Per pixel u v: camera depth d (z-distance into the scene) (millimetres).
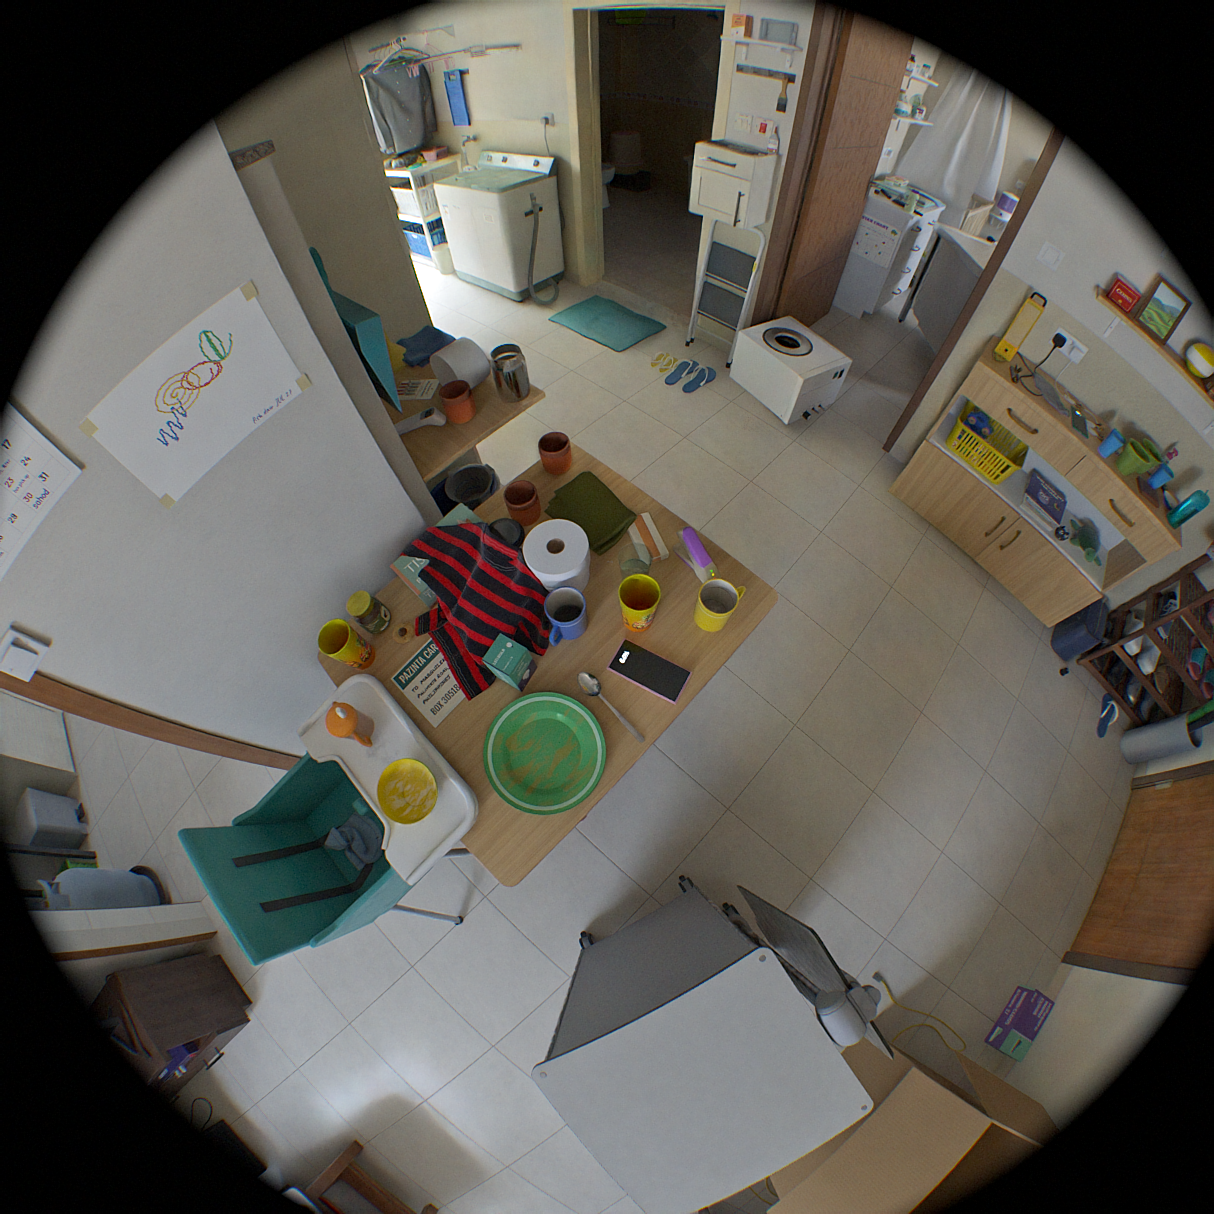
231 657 790
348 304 637
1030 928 1302
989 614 1833
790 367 1956
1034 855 1420
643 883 1445
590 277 2689
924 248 2464
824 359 1998
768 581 1873
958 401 1666
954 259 1903
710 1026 589
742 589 937
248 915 599
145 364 359
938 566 1921
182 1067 776
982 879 1403
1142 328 781
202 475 535
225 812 1462
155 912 1042
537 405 2252
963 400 1644
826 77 955
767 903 925
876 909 1389
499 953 1341
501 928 1375
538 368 2374
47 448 291
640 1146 498
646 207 3418
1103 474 1129
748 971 625
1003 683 1707
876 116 1279
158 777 1487
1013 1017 1102
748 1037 580
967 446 1561
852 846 1481
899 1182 535
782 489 2057
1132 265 720
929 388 1743
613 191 3627
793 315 2283
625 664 950
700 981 668
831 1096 525
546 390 2298
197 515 566
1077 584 1485
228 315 415
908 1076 797
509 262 2343
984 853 1442
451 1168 973
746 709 1674
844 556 1926
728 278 1988
